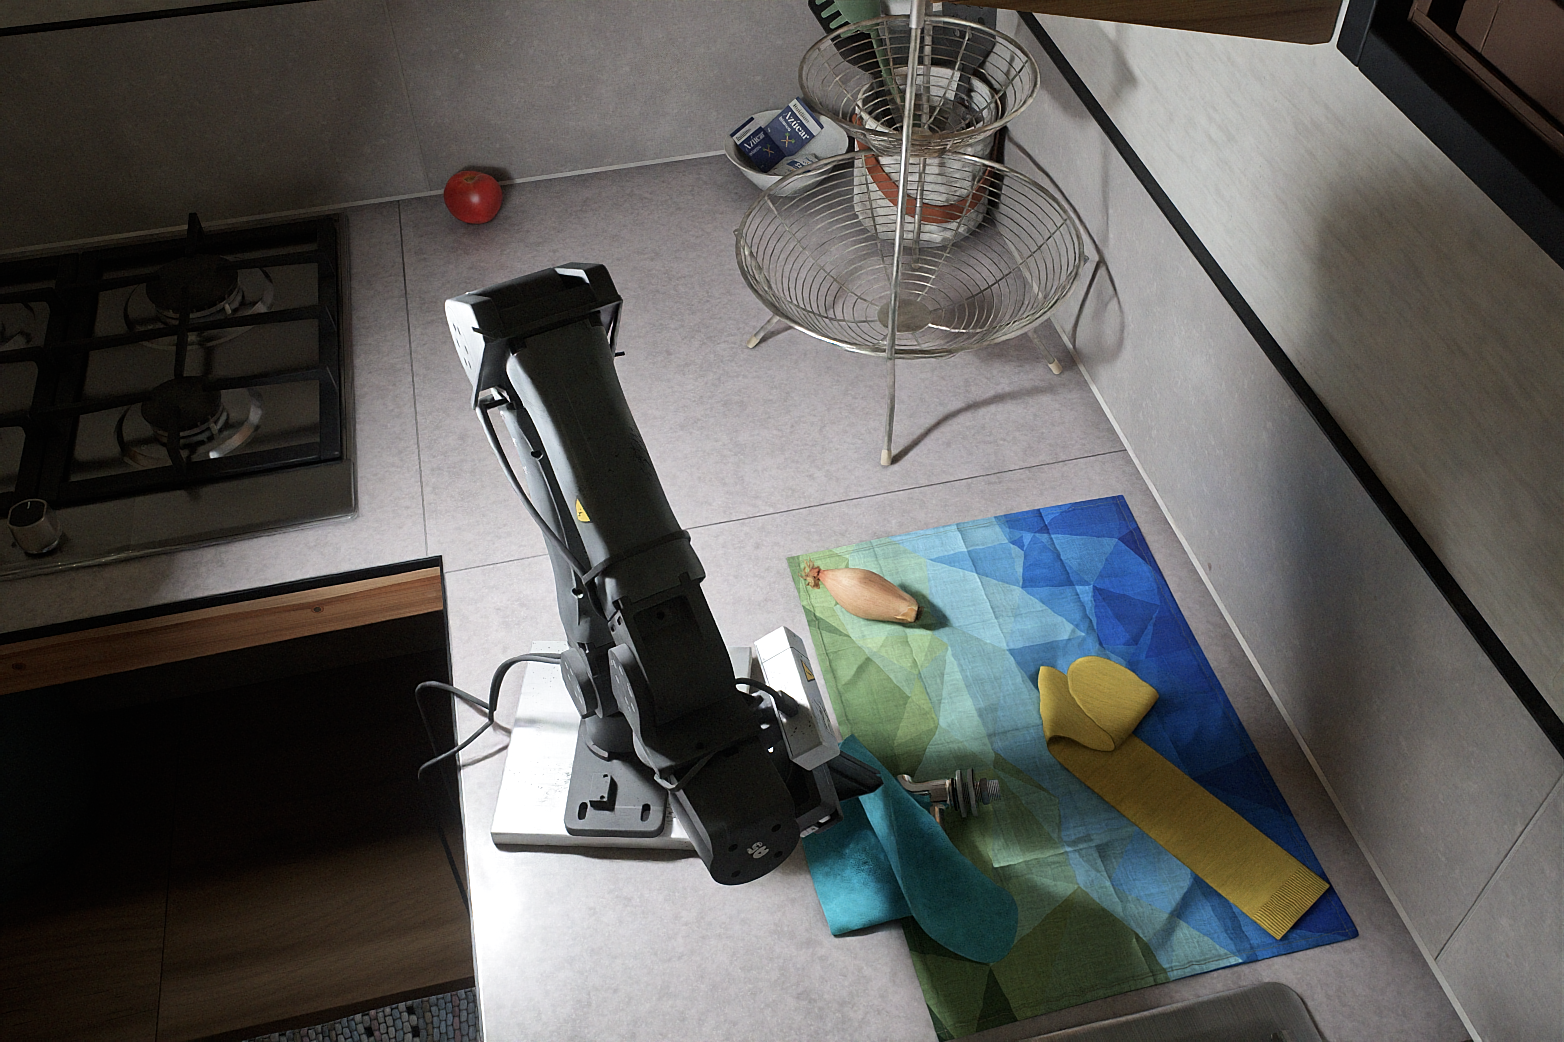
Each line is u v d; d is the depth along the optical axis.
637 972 1.012
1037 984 1.000
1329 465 1.022
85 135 1.553
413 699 2.228
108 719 2.213
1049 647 1.206
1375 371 0.965
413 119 1.625
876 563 1.275
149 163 1.591
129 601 1.262
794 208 1.662
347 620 1.322
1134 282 1.295
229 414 1.407
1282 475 1.091
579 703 1.039
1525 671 0.867
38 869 1.992
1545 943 0.878
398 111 1.614
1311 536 1.064
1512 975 0.917
